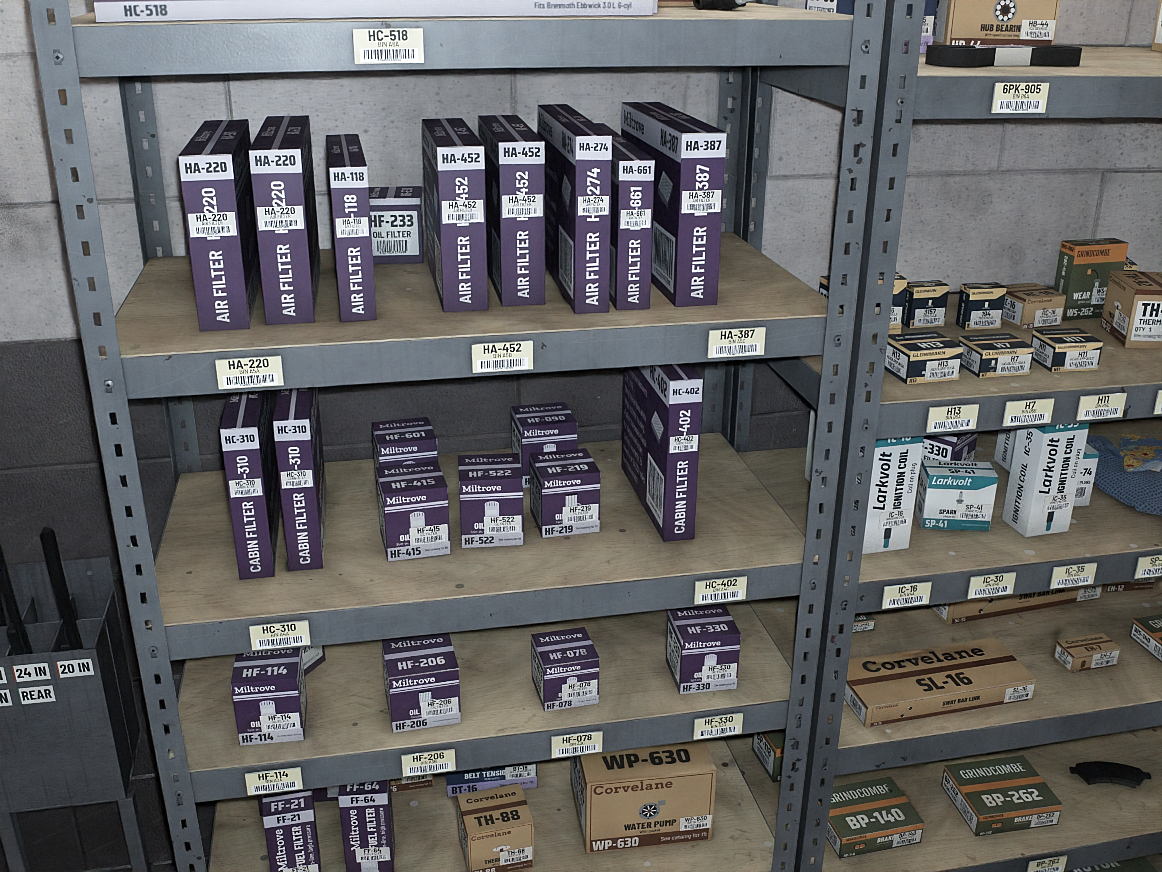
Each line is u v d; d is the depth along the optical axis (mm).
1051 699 1734
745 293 1438
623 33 1178
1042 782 1903
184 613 1359
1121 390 1485
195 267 1251
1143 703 1727
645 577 1449
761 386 1886
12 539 1724
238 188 1268
